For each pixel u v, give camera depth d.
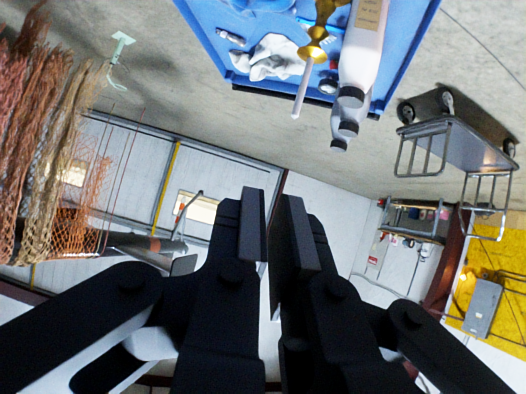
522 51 1.077
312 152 5.048
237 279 0.053
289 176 7.679
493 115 1.818
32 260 1.448
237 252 0.067
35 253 1.444
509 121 1.778
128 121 6.493
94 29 2.276
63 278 6.342
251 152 6.708
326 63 0.680
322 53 0.397
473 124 2.096
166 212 6.954
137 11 1.895
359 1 0.353
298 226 0.078
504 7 0.889
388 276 6.791
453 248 4.838
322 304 0.054
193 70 2.887
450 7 1.073
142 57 2.792
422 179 4.389
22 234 1.363
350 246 8.302
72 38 2.523
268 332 7.832
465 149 2.043
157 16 1.936
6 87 0.979
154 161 6.801
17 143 1.148
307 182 7.822
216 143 6.784
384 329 0.056
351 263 8.354
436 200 5.524
